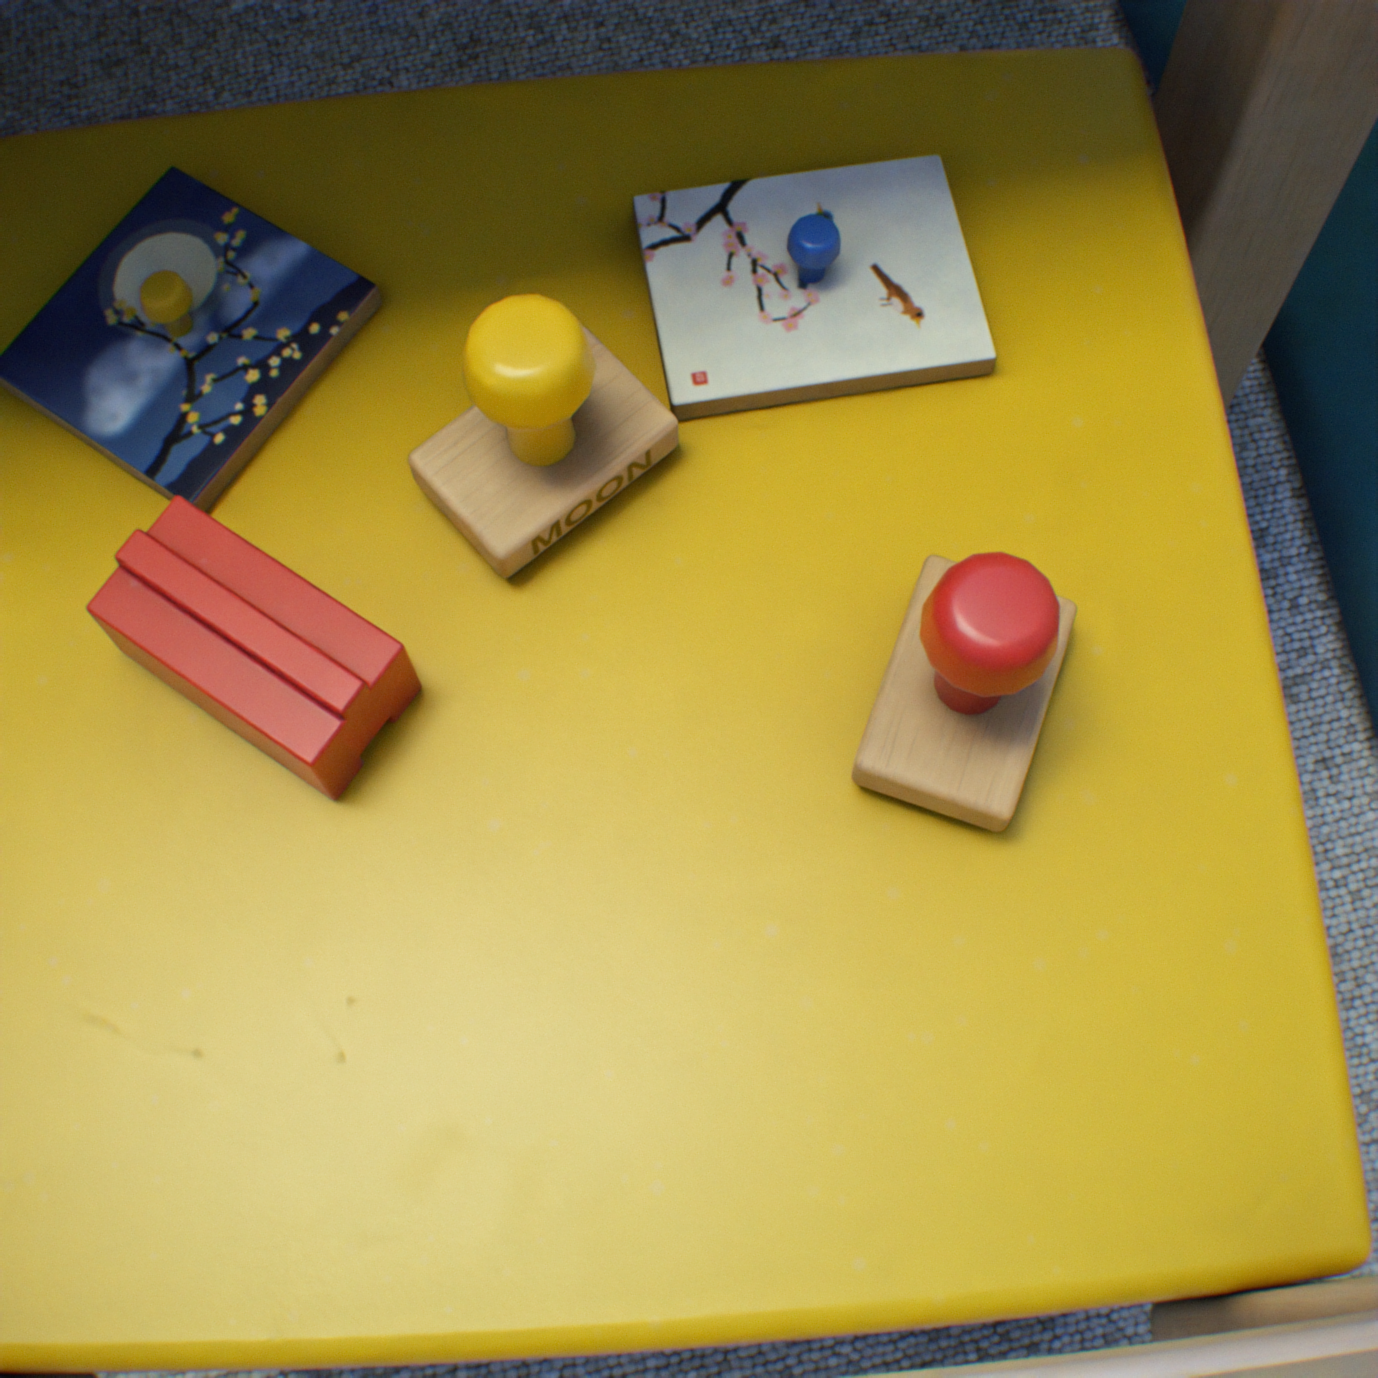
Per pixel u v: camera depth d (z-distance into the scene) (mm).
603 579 369
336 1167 328
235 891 347
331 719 334
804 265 373
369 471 379
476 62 824
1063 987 338
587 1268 321
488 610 367
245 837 351
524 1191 326
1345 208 679
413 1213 325
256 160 409
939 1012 337
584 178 405
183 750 358
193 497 369
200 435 374
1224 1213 322
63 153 412
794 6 833
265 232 392
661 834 350
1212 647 362
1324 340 705
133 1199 326
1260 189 441
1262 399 754
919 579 352
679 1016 337
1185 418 381
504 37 829
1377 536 679
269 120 413
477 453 362
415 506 376
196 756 357
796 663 362
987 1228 322
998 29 827
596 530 373
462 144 409
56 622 368
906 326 380
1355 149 432
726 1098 332
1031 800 351
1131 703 358
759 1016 337
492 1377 620
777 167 405
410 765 356
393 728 359
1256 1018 335
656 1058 335
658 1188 326
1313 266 706
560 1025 337
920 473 377
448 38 830
